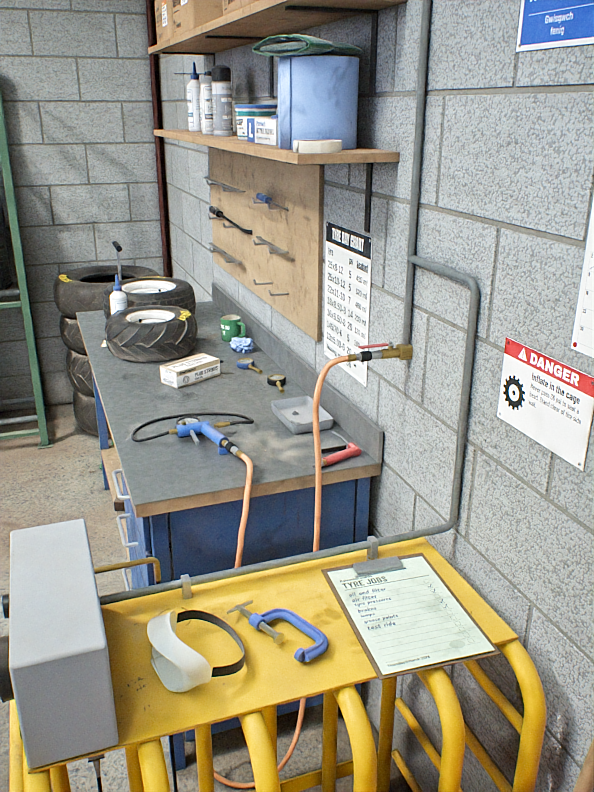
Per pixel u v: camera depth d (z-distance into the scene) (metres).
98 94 4.073
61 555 1.210
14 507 3.437
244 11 1.761
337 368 2.138
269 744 1.118
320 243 2.118
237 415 2.187
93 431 4.139
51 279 4.336
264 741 1.116
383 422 1.885
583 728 1.269
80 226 4.286
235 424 2.137
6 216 4.131
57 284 3.895
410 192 1.603
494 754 1.565
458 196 1.427
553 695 1.340
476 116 1.338
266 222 2.550
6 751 2.137
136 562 1.424
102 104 4.097
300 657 1.229
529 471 1.322
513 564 1.407
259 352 2.763
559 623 1.295
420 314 1.629
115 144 4.195
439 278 1.532
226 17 1.908
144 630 1.319
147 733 1.102
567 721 1.310
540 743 1.274
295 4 1.550
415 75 1.522
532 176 1.212
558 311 1.193
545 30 1.135
